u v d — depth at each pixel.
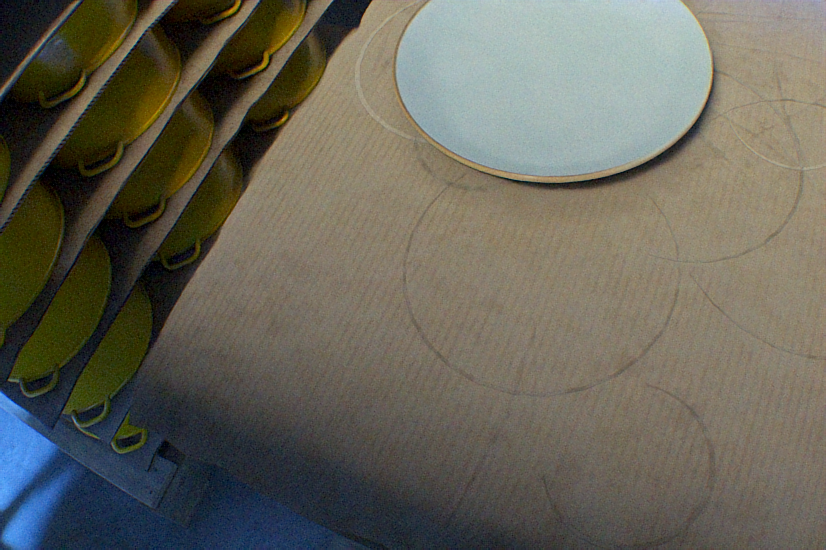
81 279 0.975
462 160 0.532
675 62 0.571
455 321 0.522
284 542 1.229
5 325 0.866
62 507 1.328
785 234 0.505
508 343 0.506
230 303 0.563
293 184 0.609
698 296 0.496
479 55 0.624
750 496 0.423
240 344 0.544
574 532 0.435
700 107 0.518
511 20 0.637
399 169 0.596
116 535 1.282
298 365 0.527
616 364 0.484
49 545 1.291
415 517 0.465
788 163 0.534
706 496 0.429
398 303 0.537
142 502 1.181
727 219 0.521
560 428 0.470
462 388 0.496
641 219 0.534
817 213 0.508
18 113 0.881
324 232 0.579
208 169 1.118
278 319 0.548
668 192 0.541
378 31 0.684
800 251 0.496
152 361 0.552
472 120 0.586
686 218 0.527
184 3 1.075
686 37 0.568
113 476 1.192
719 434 0.447
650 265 0.515
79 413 1.103
